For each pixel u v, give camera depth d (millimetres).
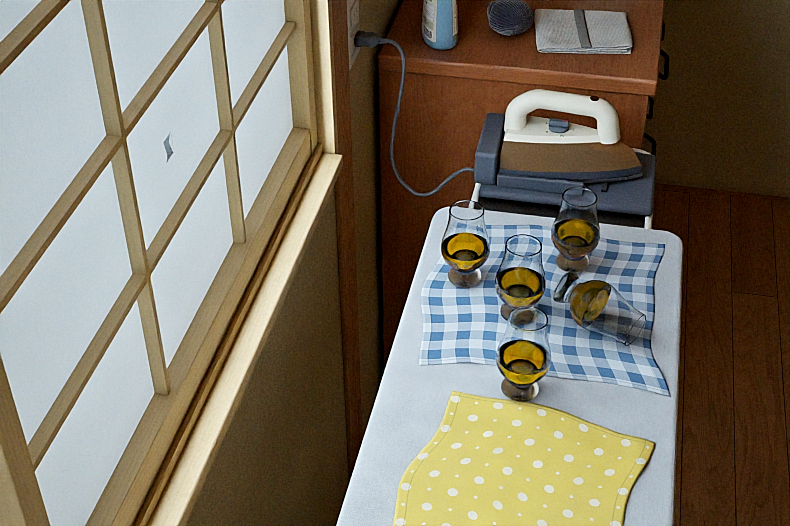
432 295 1588
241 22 1403
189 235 1316
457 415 1413
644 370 1470
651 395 1439
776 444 2452
